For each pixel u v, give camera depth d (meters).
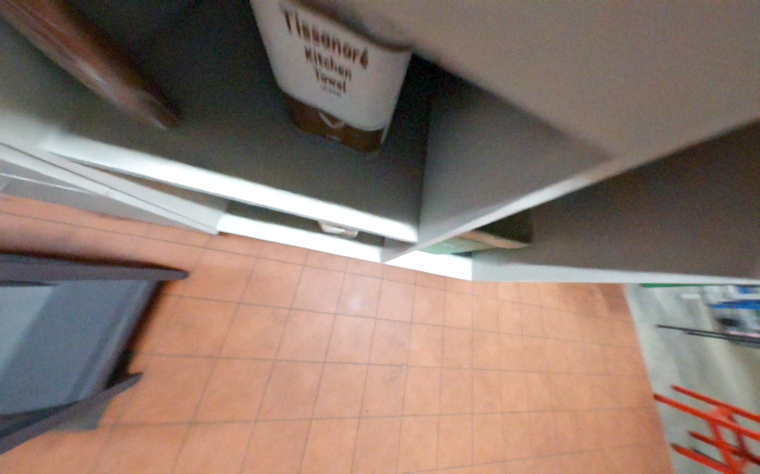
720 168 0.318
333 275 0.781
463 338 0.894
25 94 0.225
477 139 0.253
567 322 1.149
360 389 0.701
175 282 0.615
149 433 0.513
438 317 0.882
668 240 0.353
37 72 0.230
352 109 0.285
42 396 0.389
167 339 0.573
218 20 0.381
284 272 0.726
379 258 0.744
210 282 0.644
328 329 0.721
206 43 0.359
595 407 1.038
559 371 1.025
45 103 0.240
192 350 0.584
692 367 1.455
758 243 0.274
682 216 0.344
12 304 0.379
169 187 0.418
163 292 0.599
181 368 0.566
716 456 1.256
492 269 0.754
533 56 0.070
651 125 0.087
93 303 0.447
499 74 0.077
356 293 0.791
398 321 0.816
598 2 0.056
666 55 0.064
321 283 0.758
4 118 0.216
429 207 0.367
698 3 0.053
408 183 0.425
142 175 0.275
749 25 0.055
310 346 0.687
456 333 0.889
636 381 1.204
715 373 1.539
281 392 0.625
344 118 0.304
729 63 0.063
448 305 0.916
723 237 0.301
